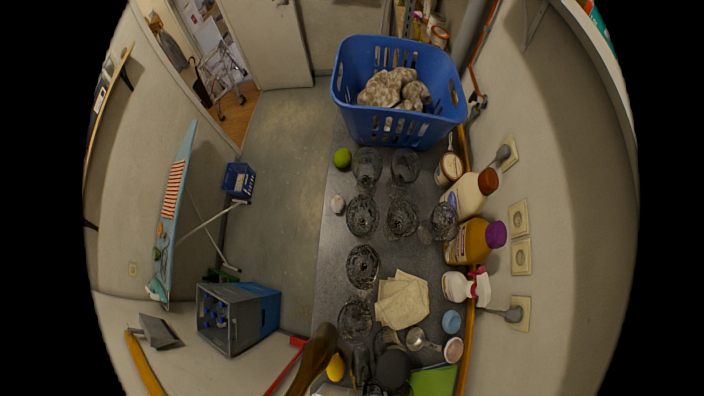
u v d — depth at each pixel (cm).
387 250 55.5
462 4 53.9
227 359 58.1
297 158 165.3
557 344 12.7
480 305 33.0
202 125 103.3
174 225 61.5
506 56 34.4
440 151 64.6
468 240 39.5
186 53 113.5
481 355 40.2
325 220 58.1
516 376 21.9
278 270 138.6
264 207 153.0
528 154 31.2
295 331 125.6
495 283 42.4
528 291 27.4
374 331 49.1
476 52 49.9
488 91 48.3
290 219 150.1
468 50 54.5
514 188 37.7
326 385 42.4
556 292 17.7
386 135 57.3
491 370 32.8
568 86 13.0
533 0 14.1
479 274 33.8
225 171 141.9
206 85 140.2
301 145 169.0
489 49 42.9
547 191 24.3
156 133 53.3
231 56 158.0
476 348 44.1
